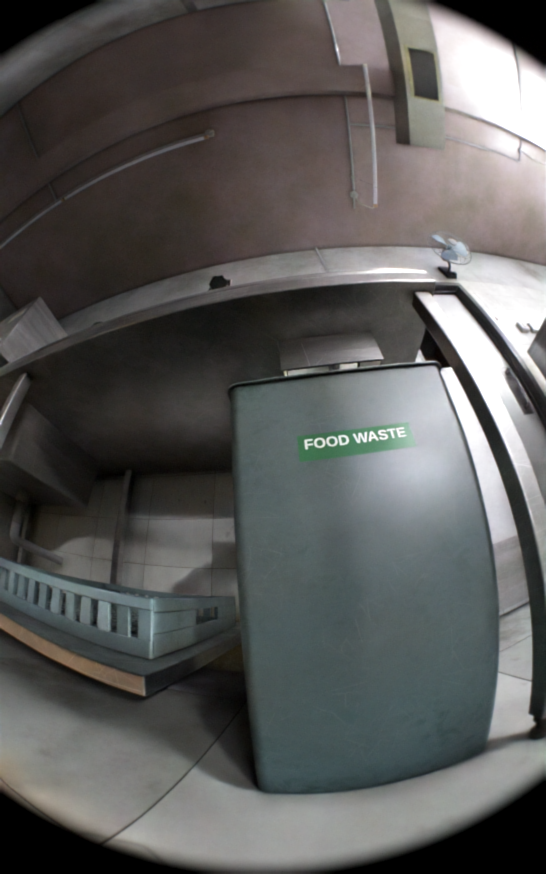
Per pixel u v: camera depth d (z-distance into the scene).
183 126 1.217
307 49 0.636
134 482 1.200
